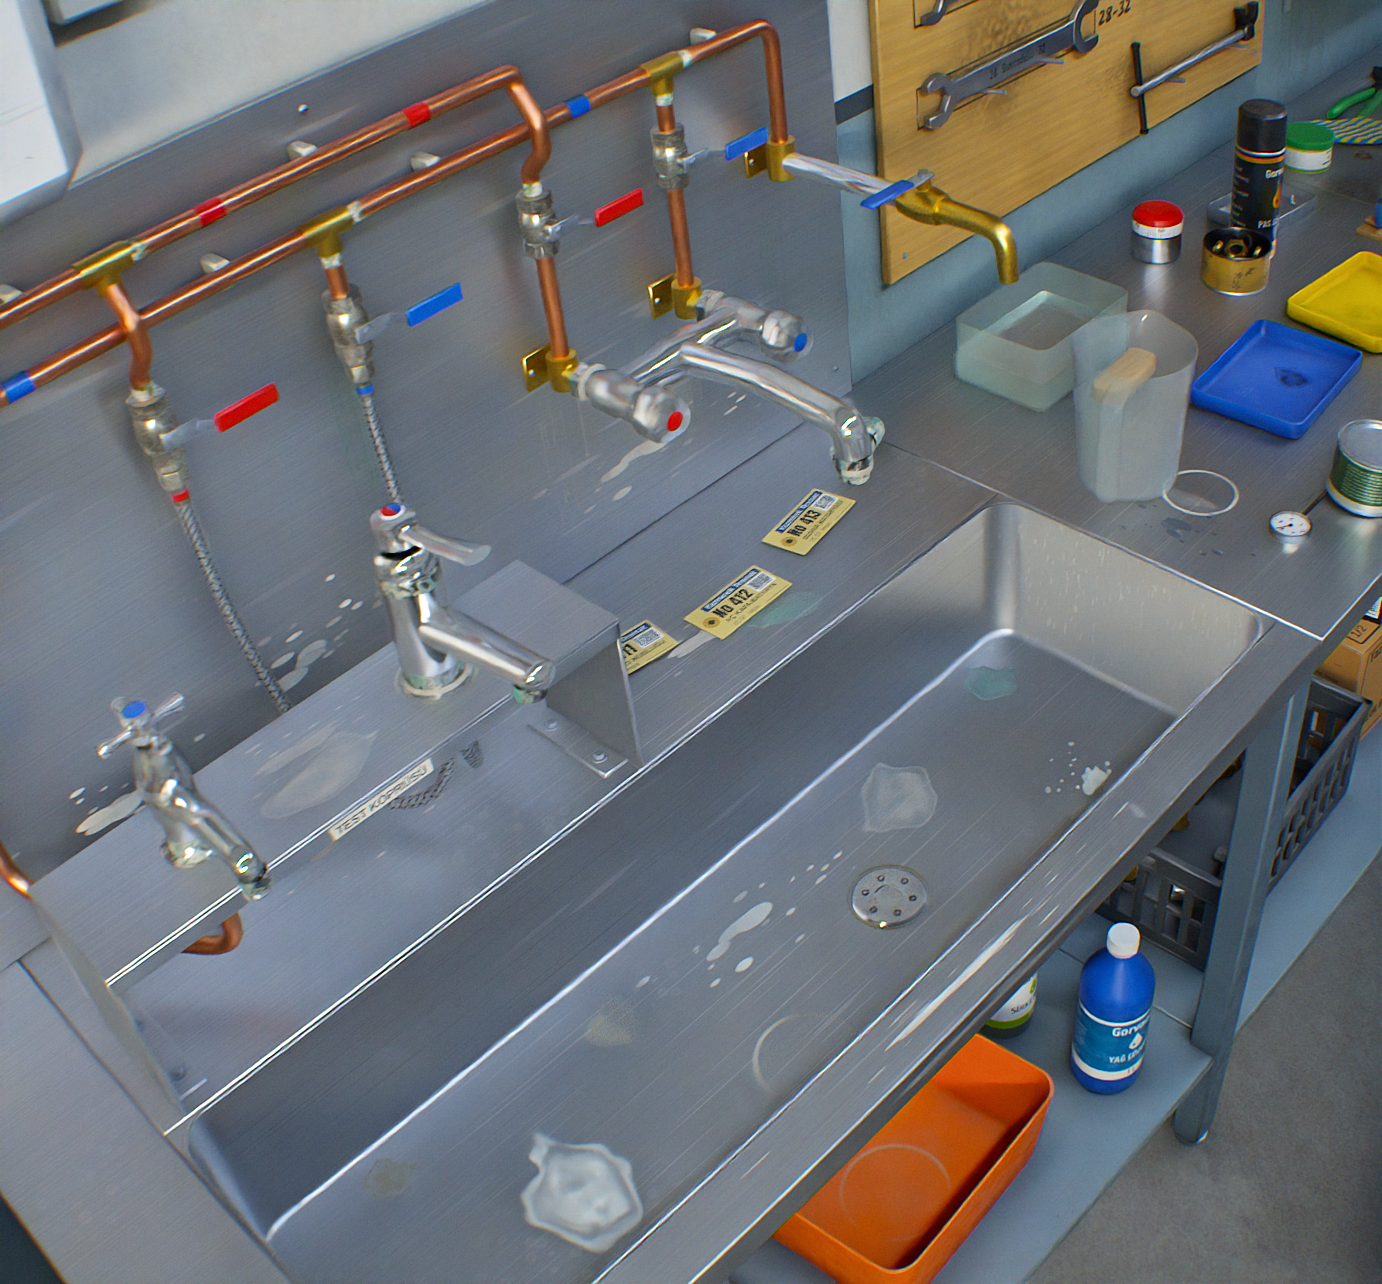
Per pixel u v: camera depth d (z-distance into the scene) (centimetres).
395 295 123.9
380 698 118.1
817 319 163.1
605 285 139.9
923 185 134.0
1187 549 146.7
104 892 105.9
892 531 153.2
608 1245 116.8
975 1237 170.6
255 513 123.0
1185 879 186.9
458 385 132.6
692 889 142.8
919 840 144.3
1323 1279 180.9
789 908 140.0
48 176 77.8
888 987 132.4
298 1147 119.3
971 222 131.9
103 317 106.3
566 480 146.7
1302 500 150.6
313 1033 115.9
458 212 124.9
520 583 126.8
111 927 103.4
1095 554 150.3
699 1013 132.5
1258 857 160.6
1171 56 191.2
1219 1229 188.3
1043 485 156.4
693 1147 122.7
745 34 134.3
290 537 126.5
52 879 107.2
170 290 109.3
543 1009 134.2
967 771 150.1
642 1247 99.7
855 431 124.9
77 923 103.9
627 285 141.8
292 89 109.3
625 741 131.8
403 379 128.1
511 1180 121.9
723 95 140.1
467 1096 128.3
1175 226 184.7
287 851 107.3
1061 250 192.4
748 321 138.0
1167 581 145.2
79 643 115.8
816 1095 107.2
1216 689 132.4
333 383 123.2
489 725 116.8
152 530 116.6
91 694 118.4
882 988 132.4
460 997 126.4
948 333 179.8
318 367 121.5
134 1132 109.6
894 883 140.6
